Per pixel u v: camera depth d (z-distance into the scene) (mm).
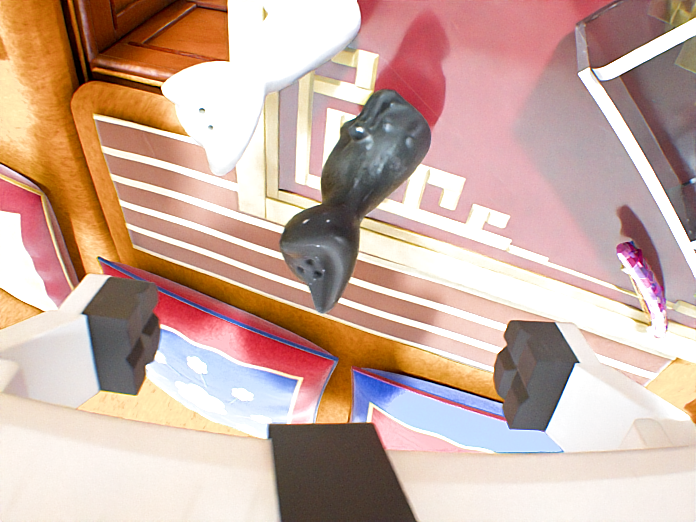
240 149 172
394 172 237
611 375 87
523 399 95
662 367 565
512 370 103
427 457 56
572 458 57
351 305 685
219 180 593
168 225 698
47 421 50
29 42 536
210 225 664
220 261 716
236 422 878
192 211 655
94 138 627
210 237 683
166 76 608
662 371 577
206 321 725
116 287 94
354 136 236
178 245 725
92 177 701
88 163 679
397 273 607
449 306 619
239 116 169
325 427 57
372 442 55
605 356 588
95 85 602
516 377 101
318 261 201
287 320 780
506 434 670
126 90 597
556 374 92
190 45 697
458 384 750
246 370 729
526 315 584
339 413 974
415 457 56
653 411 77
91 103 594
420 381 716
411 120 244
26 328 76
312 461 51
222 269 729
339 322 725
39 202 676
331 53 216
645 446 69
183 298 732
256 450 53
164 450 50
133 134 585
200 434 54
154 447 50
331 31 206
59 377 81
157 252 760
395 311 663
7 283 842
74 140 673
